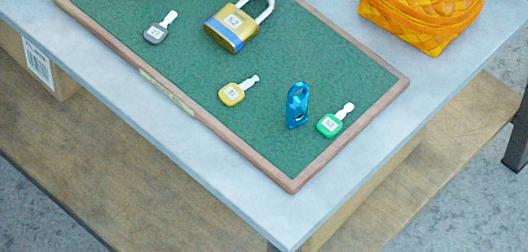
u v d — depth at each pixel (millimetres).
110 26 1641
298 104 1537
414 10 1591
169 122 1590
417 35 1627
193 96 1593
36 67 2082
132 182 2034
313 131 1573
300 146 1562
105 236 1987
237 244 1986
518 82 2314
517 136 2155
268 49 1630
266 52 1627
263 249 1983
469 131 2095
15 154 2053
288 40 1637
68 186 2027
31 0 1674
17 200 2173
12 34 2074
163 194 2025
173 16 1646
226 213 2011
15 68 2132
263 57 1624
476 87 2136
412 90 1622
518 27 1674
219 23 1623
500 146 2248
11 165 2206
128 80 1618
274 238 1519
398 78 1613
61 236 2143
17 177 2195
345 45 1636
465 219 2177
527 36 2363
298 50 1630
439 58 1646
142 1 1661
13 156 2052
